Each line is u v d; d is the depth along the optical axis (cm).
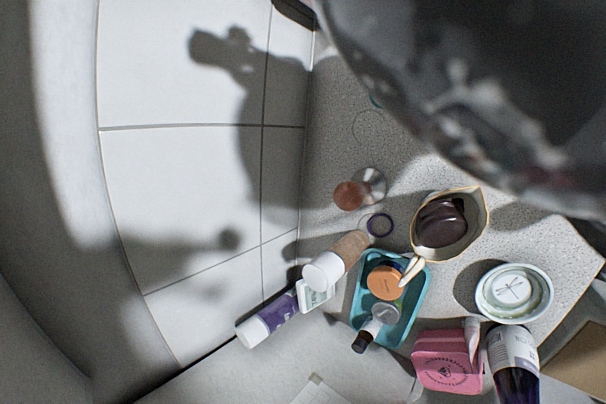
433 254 22.6
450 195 21.7
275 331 36.1
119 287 17.5
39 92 9.1
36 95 9.0
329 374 27.7
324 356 31.2
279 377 26.7
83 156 13.1
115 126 14.4
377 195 28.2
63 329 12.5
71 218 13.0
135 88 14.8
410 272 20.0
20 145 8.9
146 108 16.2
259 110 27.3
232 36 20.6
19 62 7.5
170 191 20.4
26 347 8.1
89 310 14.7
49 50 8.8
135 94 15.0
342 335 36.0
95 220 14.9
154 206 19.2
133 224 17.6
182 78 18.0
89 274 14.7
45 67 9.0
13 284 9.2
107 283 16.4
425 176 24.4
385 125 26.7
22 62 7.7
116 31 11.7
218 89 21.7
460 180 21.5
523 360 12.7
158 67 15.8
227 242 28.6
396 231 28.4
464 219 17.8
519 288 16.8
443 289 24.4
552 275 14.6
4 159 8.2
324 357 31.0
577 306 32.7
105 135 13.8
